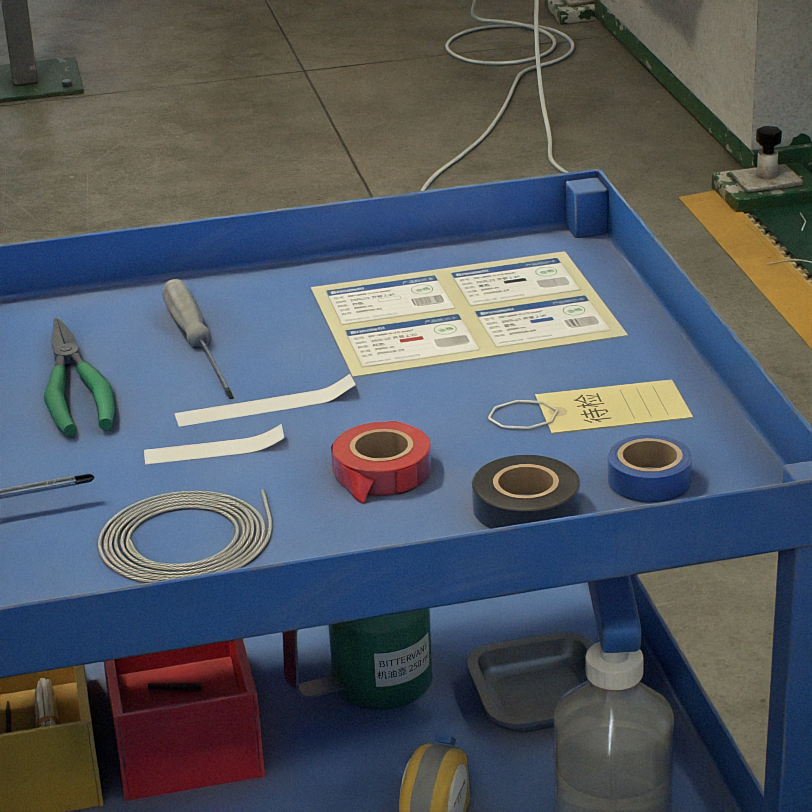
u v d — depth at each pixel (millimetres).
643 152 3633
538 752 1456
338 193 3526
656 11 3863
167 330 1400
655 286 1415
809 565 1150
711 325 1310
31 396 1325
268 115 3867
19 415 1303
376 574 1083
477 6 4387
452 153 3665
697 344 1343
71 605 1050
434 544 1083
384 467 1194
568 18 4252
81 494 1215
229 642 1561
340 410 1292
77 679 1429
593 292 1424
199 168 3651
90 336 1397
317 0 4467
